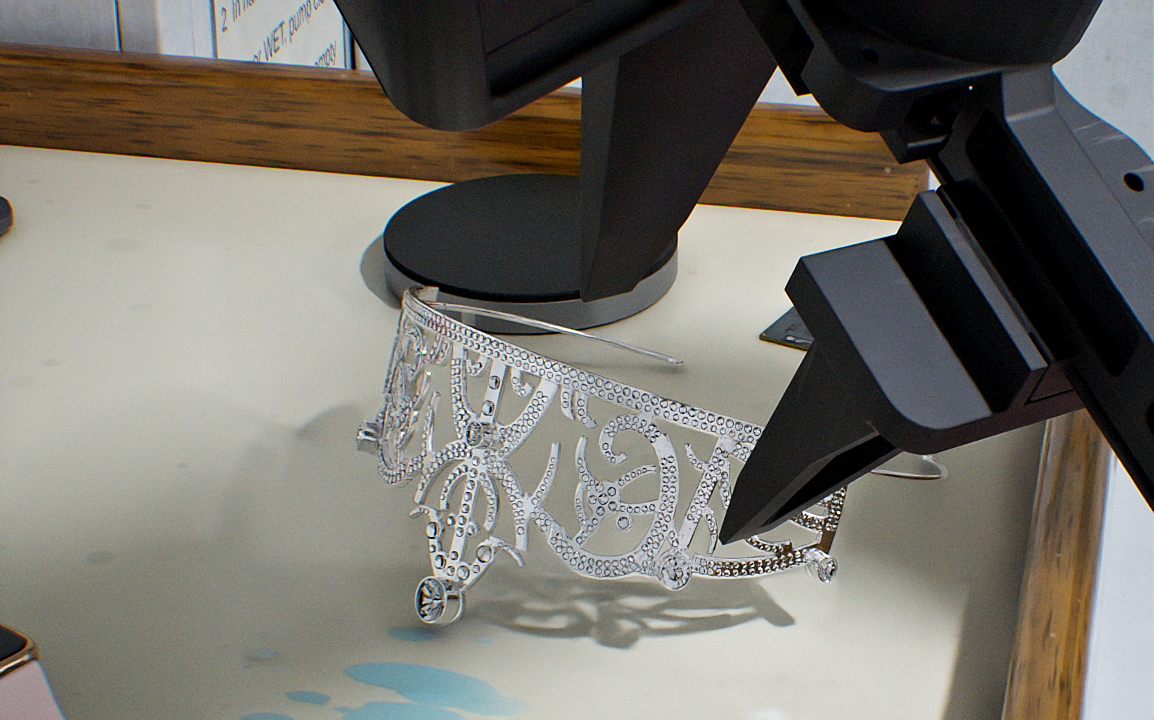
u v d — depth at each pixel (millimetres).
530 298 797
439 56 313
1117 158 389
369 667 641
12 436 741
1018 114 374
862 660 649
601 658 648
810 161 880
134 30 929
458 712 627
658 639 656
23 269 837
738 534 440
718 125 450
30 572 678
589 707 629
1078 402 382
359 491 717
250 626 658
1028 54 372
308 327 804
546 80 325
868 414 367
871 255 378
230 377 775
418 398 670
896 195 880
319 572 681
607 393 639
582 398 640
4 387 767
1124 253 367
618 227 451
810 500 439
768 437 419
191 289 826
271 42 1039
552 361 643
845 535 702
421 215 846
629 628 660
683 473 729
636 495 718
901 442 365
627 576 682
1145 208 385
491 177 874
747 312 819
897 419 363
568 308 800
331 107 901
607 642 654
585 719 625
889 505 716
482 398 766
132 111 914
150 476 723
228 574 679
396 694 633
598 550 693
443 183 902
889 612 669
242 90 905
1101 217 369
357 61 1137
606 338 777
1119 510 1570
